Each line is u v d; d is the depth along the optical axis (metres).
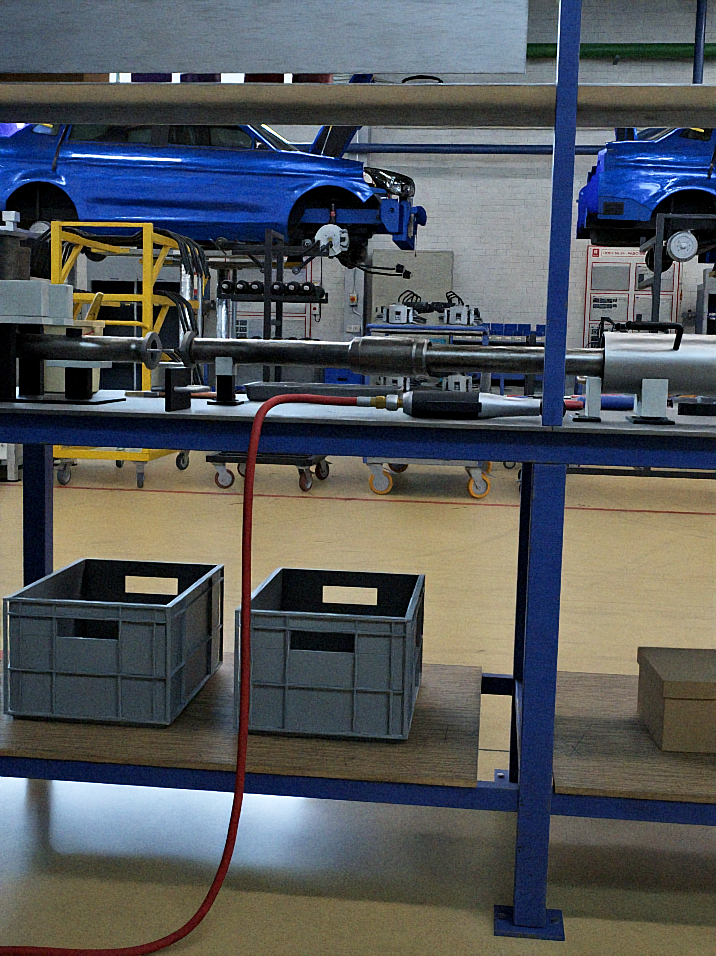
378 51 1.745
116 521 5.905
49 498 2.557
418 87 1.761
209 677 2.315
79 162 9.907
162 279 14.150
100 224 7.083
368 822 2.271
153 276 7.185
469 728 2.098
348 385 2.451
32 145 10.003
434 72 1.739
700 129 9.451
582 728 2.115
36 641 2.056
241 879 2.016
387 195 10.827
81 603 2.031
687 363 1.855
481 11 1.722
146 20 1.778
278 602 2.353
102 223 7.081
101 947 1.779
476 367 1.923
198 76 1.839
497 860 2.118
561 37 1.689
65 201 10.335
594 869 2.092
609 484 8.132
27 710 2.072
